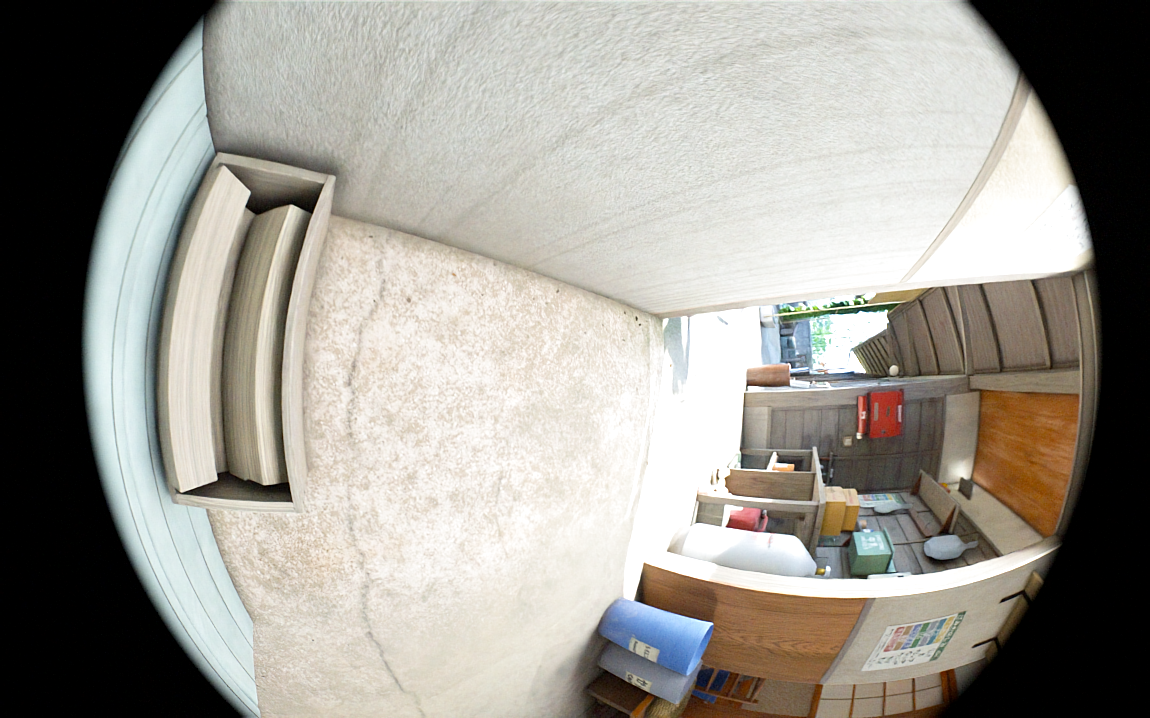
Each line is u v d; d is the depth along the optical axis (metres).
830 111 0.156
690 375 1.362
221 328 0.145
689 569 0.860
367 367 0.369
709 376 1.606
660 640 0.575
